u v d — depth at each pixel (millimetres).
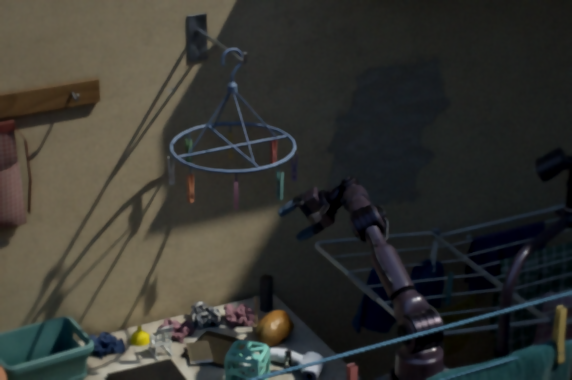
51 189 3395
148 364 3458
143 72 3390
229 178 3624
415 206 3953
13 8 3174
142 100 3418
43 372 3333
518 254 3050
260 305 3719
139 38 3350
